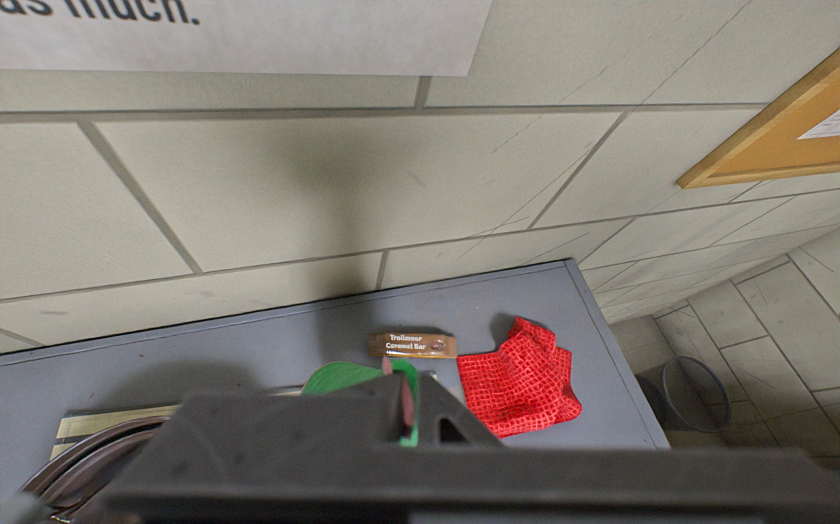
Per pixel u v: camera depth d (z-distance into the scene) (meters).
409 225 0.399
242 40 0.186
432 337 0.493
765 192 0.615
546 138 0.327
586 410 0.508
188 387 0.424
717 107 0.355
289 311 0.491
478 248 0.503
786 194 0.655
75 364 0.412
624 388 0.536
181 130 0.224
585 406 0.510
